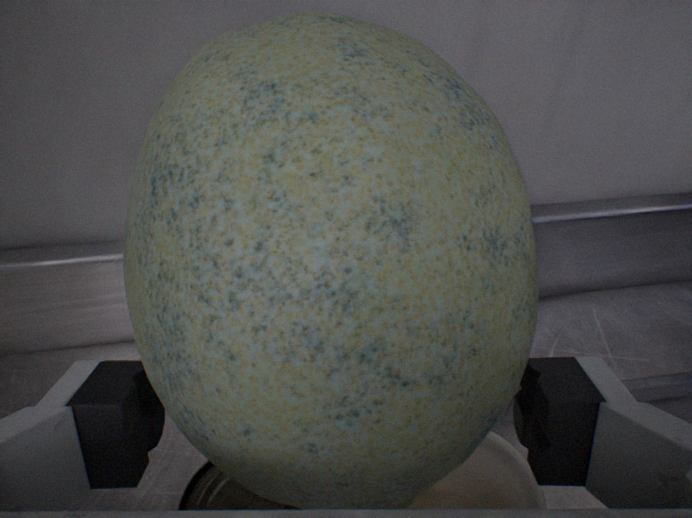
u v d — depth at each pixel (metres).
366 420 0.075
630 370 0.476
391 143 0.076
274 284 0.073
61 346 0.470
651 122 0.439
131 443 0.099
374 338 0.072
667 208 0.478
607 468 0.092
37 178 0.384
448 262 0.076
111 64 0.338
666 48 0.395
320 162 0.074
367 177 0.074
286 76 0.080
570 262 0.506
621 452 0.089
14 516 0.060
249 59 0.084
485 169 0.084
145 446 0.103
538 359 0.104
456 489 0.381
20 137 0.361
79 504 0.381
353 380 0.073
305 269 0.072
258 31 0.090
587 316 0.518
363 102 0.077
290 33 0.087
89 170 0.386
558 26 0.369
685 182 0.493
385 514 0.059
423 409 0.077
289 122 0.076
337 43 0.084
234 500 0.283
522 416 0.106
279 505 0.282
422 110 0.080
